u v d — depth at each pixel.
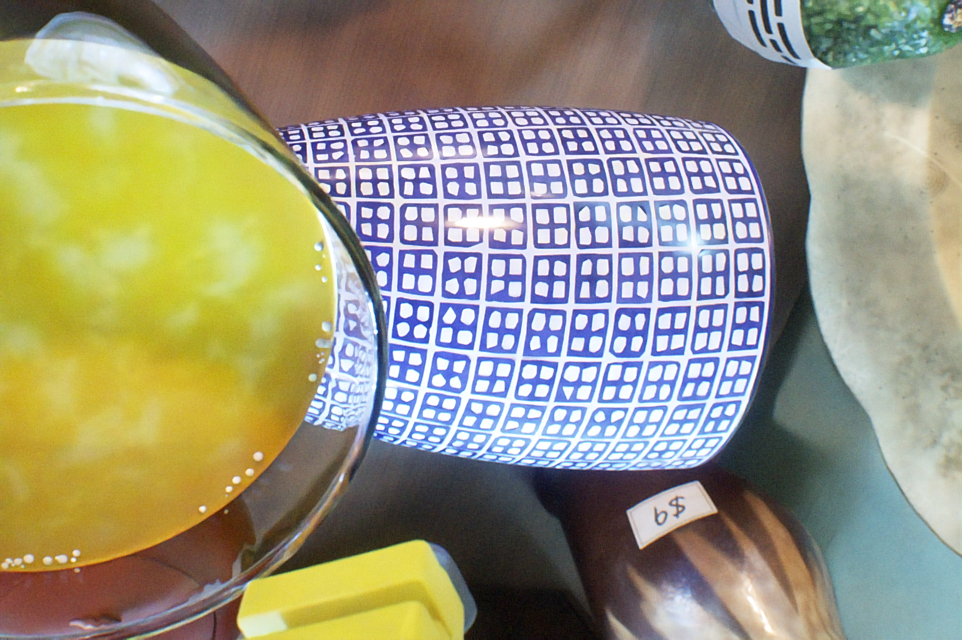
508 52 0.320
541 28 0.322
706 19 0.347
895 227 0.342
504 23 0.316
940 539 0.312
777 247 0.401
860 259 0.349
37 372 0.140
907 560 0.369
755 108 0.370
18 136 0.128
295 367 0.158
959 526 0.309
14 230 0.132
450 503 0.378
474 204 0.216
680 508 0.327
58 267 0.137
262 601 0.117
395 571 0.114
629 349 0.214
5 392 0.139
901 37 0.262
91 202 0.135
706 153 0.236
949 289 0.328
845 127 0.358
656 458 0.232
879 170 0.348
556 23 0.323
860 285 0.347
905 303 0.336
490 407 0.216
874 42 0.272
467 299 0.210
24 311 0.137
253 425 0.158
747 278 0.221
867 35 0.269
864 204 0.350
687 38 0.346
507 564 0.404
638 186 0.224
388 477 0.361
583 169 0.224
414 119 0.235
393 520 0.370
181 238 0.143
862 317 0.345
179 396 0.151
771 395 0.446
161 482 0.155
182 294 0.146
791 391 0.437
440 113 0.240
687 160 0.232
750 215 0.227
